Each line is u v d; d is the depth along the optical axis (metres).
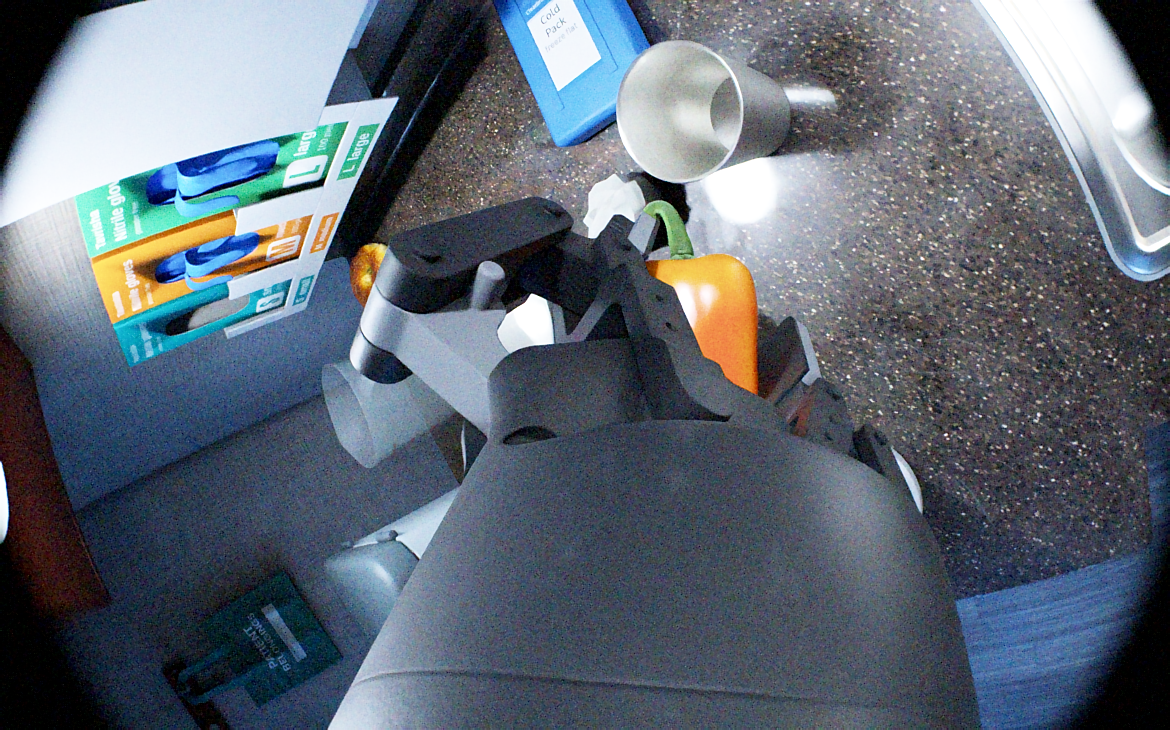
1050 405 0.234
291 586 1.267
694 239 0.369
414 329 0.085
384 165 0.585
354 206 0.633
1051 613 0.957
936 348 0.279
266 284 0.535
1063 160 0.189
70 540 0.346
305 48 0.238
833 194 0.292
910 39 0.223
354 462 1.565
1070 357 0.218
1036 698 1.006
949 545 0.304
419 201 0.571
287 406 1.459
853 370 0.322
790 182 0.308
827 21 0.250
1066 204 0.196
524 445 0.062
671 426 0.053
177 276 0.432
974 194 0.234
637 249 0.135
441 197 0.541
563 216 0.126
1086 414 0.217
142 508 1.097
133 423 0.796
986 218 0.233
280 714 1.118
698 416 0.081
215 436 1.258
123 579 0.983
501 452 0.064
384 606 0.399
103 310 0.459
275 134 0.292
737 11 0.283
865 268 0.295
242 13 0.185
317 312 0.946
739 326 0.160
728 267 0.162
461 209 0.526
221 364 0.863
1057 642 0.947
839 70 0.259
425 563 0.053
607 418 0.080
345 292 0.942
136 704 0.850
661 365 0.087
